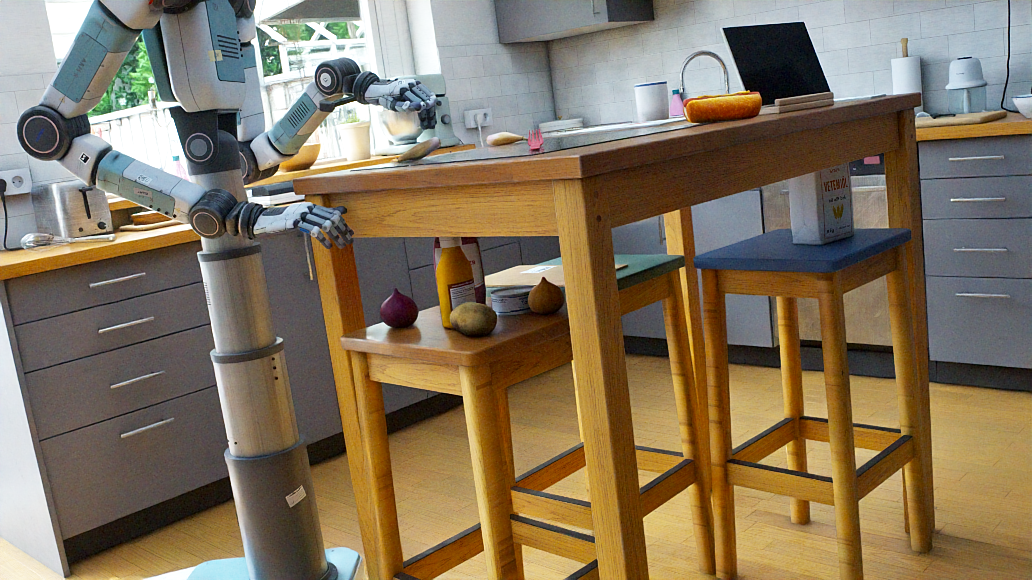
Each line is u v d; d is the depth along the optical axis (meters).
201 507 3.107
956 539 2.281
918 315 2.213
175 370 2.960
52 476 2.702
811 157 1.853
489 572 1.619
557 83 4.959
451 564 1.961
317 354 3.331
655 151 1.445
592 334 1.392
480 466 1.582
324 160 4.226
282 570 1.932
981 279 3.159
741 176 1.674
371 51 4.408
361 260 3.450
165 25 1.710
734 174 1.658
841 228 2.087
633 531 1.459
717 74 4.316
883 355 3.524
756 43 1.952
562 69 4.917
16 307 2.619
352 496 3.071
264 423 1.892
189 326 2.988
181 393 2.976
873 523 2.423
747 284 2.064
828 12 3.903
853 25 3.844
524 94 4.841
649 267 2.066
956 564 2.168
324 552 2.015
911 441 2.187
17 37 3.134
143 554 2.819
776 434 2.356
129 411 2.859
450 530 2.721
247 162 2.056
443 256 1.696
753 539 2.427
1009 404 3.105
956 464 2.704
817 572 2.221
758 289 2.047
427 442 3.501
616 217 1.430
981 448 2.789
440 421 3.727
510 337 1.590
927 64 3.680
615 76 4.701
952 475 2.636
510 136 2.094
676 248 2.626
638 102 2.402
